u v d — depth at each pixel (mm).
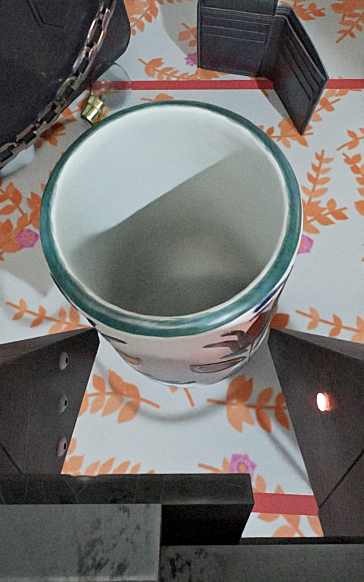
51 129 360
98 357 288
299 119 332
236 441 264
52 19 284
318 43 377
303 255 305
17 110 315
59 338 112
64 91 345
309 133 343
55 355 103
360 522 77
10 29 266
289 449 260
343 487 85
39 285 309
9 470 76
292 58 308
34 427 88
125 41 371
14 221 330
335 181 325
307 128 345
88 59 331
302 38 297
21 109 317
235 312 82
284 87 338
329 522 93
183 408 273
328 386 93
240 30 321
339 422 87
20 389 80
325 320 287
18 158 352
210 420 269
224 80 368
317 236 310
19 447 80
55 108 336
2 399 72
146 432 269
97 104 335
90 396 279
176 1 407
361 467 77
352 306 290
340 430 86
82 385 131
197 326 82
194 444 264
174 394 276
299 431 116
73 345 120
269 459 259
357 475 78
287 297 295
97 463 264
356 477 79
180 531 52
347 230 310
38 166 347
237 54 345
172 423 270
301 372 114
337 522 88
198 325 82
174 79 372
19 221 330
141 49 387
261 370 278
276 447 261
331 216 315
